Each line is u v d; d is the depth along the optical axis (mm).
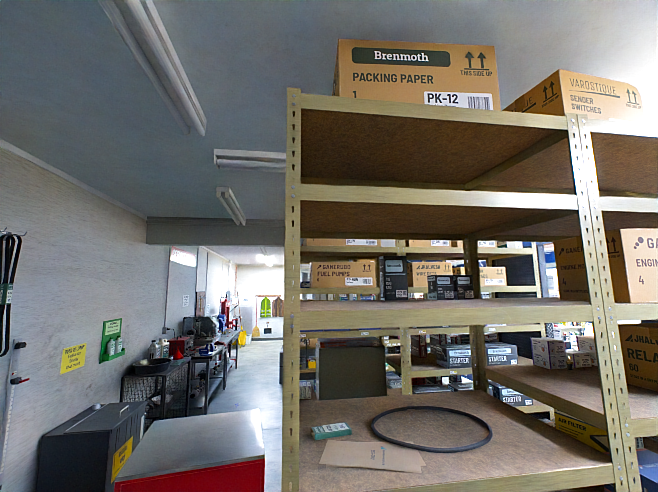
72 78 1327
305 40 1136
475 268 1460
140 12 908
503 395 2373
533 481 772
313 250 2300
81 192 2605
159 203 3253
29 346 2091
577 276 1128
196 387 4900
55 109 1552
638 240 975
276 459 3316
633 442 829
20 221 2007
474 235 1466
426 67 1023
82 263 2630
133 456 1761
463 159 1248
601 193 1675
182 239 3892
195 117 1467
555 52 1206
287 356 725
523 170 1372
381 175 1417
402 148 1144
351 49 1014
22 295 2030
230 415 2321
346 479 757
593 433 1216
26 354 2068
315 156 1207
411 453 867
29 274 2084
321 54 1204
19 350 1987
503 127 1001
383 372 2565
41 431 2205
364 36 1120
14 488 1988
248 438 1960
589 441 1227
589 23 1074
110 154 2071
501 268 2551
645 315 895
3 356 1898
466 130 1018
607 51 1203
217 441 1925
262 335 10971
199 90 1415
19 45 1146
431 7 1007
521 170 1372
